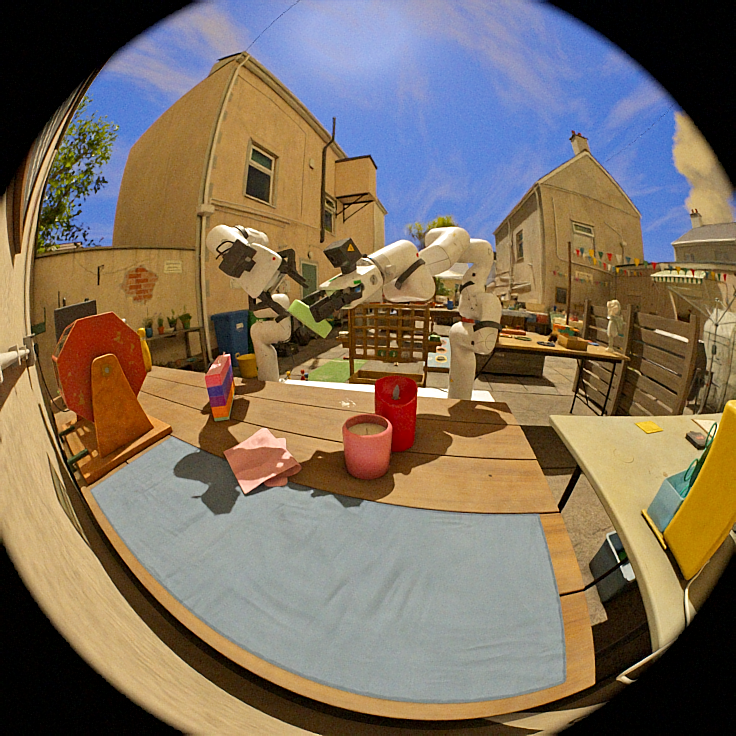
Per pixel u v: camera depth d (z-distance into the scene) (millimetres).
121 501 232
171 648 106
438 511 303
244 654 100
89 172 1317
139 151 2812
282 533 264
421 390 1074
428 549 244
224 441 462
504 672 75
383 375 2273
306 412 611
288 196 5131
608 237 5844
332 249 429
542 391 2593
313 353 4587
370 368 3606
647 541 130
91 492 214
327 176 6837
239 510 291
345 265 451
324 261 7593
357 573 215
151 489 284
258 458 393
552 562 184
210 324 3641
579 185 5559
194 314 3282
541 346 1465
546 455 1443
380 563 228
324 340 5910
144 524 213
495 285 15486
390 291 597
